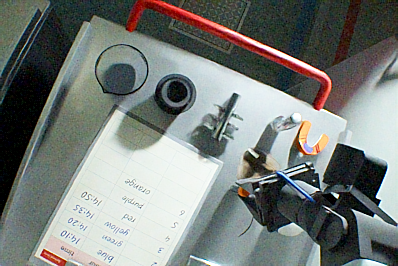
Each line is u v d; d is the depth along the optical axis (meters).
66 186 0.538
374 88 0.829
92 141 0.551
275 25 1.699
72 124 0.549
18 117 0.649
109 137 0.556
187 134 0.586
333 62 1.746
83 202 0.538
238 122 0.606
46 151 0.537
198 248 0.571
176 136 0.582
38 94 0.706
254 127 0.611
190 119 0.589
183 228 0.565
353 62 0.996
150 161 0.565
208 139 0.592
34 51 0.592
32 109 0.708
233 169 0.596
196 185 0.577
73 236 0.529
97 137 0.553
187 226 0.568
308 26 1.738
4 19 0.541
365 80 0.888
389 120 0.719
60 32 0.678
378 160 0.340
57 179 0.536
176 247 0.561
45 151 0.537
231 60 1.633
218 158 0.592
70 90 0.554
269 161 0.610
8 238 0.510
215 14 1.638
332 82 1.090
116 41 0.577
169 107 0.548
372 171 0.337
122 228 0.546
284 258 0.599
